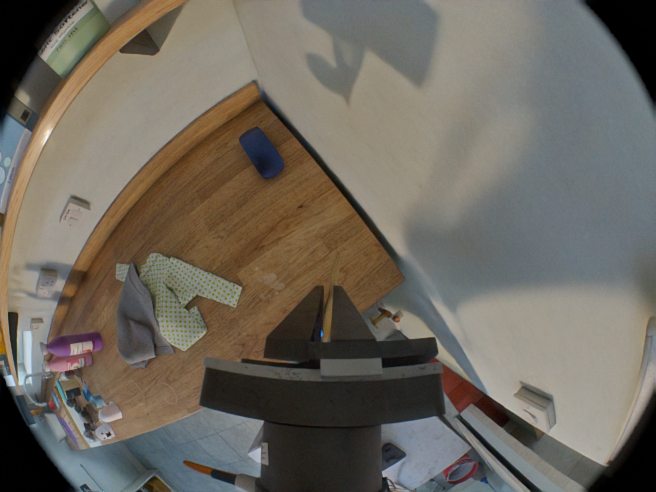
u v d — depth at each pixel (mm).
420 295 504
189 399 417
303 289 459
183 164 509
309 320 109
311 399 71
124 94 240
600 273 69
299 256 469
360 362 77
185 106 399
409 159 227
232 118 526
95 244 445
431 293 427
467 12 56
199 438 1170
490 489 712
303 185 491
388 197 341
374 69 165
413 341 81
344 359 78
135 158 401
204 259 470
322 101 301
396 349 80
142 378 420
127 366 424
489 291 228
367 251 468
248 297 457
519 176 113
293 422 64
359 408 68
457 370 583
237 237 476
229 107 483
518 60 58
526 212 124
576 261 91
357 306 452
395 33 111
